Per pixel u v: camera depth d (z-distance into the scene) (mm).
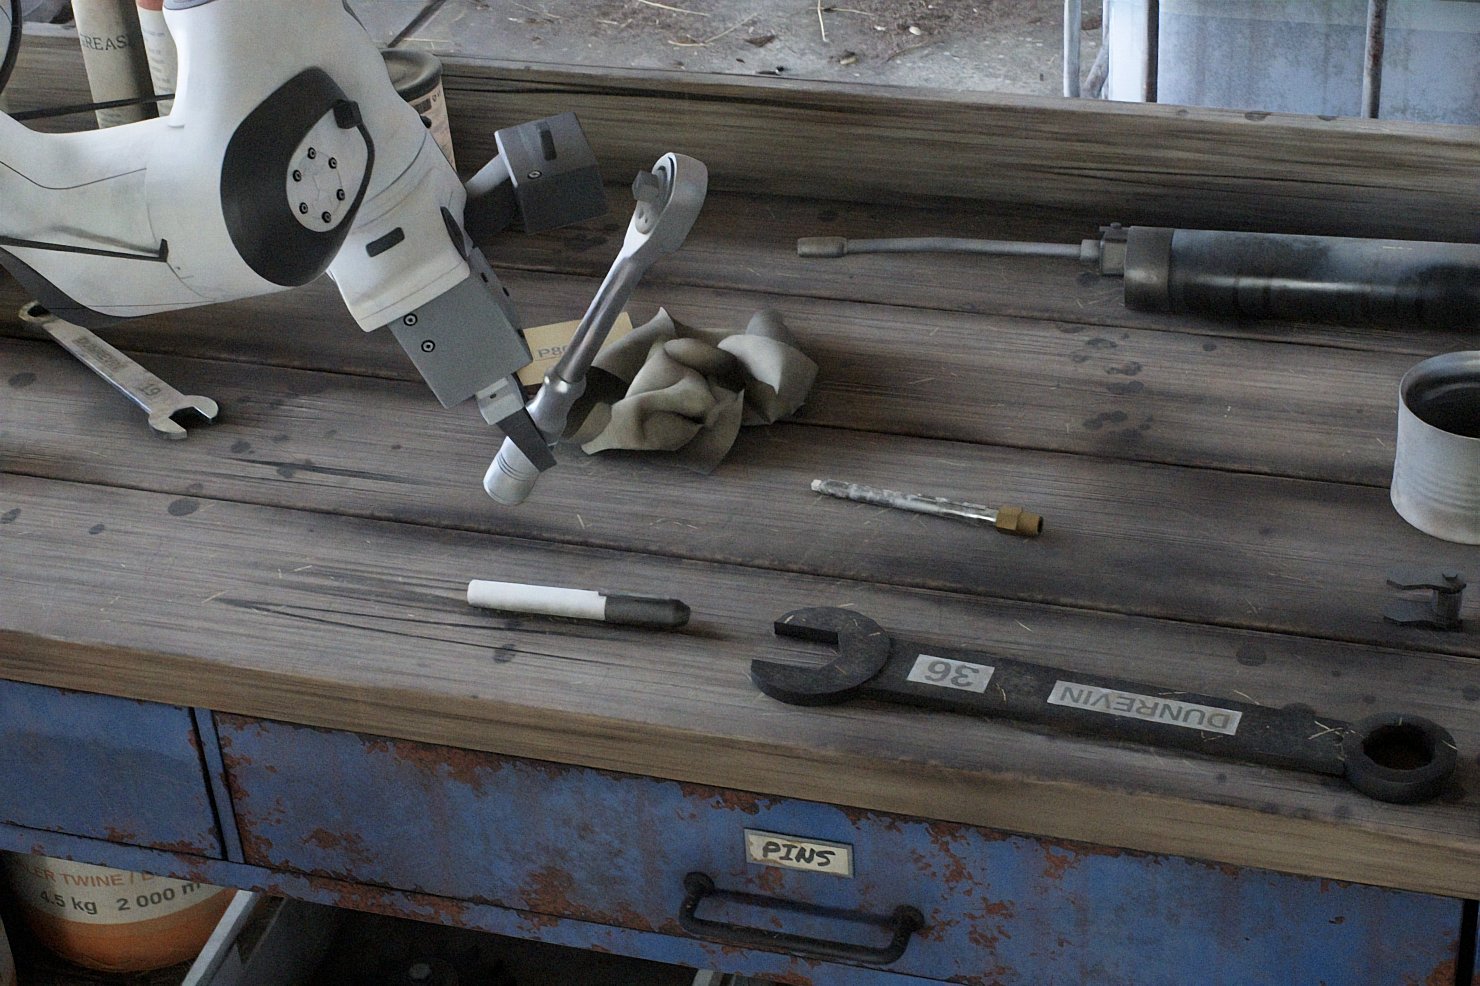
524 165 1417
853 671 1504
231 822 1700
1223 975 1518
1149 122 1890
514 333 1452
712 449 1716
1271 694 1479
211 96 1287
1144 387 1756
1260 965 1506
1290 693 1479
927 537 1628
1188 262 1796
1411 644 1510
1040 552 1607
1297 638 1520
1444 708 1459
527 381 1804
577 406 1774
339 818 1665
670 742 1495
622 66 2012
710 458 1711
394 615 1595
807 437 1731
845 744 1466
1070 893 1518
